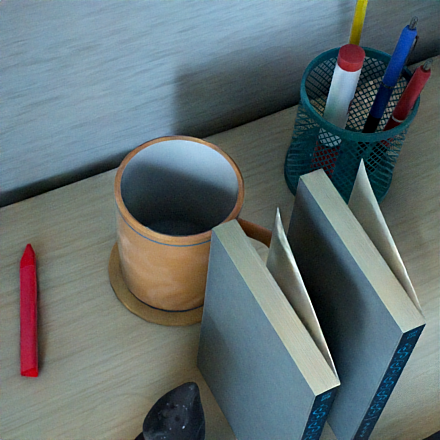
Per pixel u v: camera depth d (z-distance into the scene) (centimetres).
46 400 64.3
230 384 60.7
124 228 62.0
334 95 66.8
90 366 65.9
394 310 50.9
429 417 65.7
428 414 65.8
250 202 74.2
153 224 71.2
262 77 78.1
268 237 62.3
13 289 68.6
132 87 71.6
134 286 66.9
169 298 66.1
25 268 68.5
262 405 56.4
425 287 71.3
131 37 67.4
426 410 66.0
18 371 65.3
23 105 67.8
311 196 54.7
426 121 80.0
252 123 78.5
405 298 51.3
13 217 71.9
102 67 68.4
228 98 78.2
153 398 64.9
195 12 68.5
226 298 55.2
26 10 61.2
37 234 71.2
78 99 69.9
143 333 67.5
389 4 78.5
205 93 76.3
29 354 64.8
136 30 67.1
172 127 77.8
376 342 53.6
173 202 69.9
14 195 75.2
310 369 48.7
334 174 75.9
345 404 60.9
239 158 76.5
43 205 72.7
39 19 62.2
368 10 77.8
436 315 70.1
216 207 68.5
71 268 69.9
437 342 68.9
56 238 71.2
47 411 63.9
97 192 73.7
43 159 73.4
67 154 74.2
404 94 66.5
